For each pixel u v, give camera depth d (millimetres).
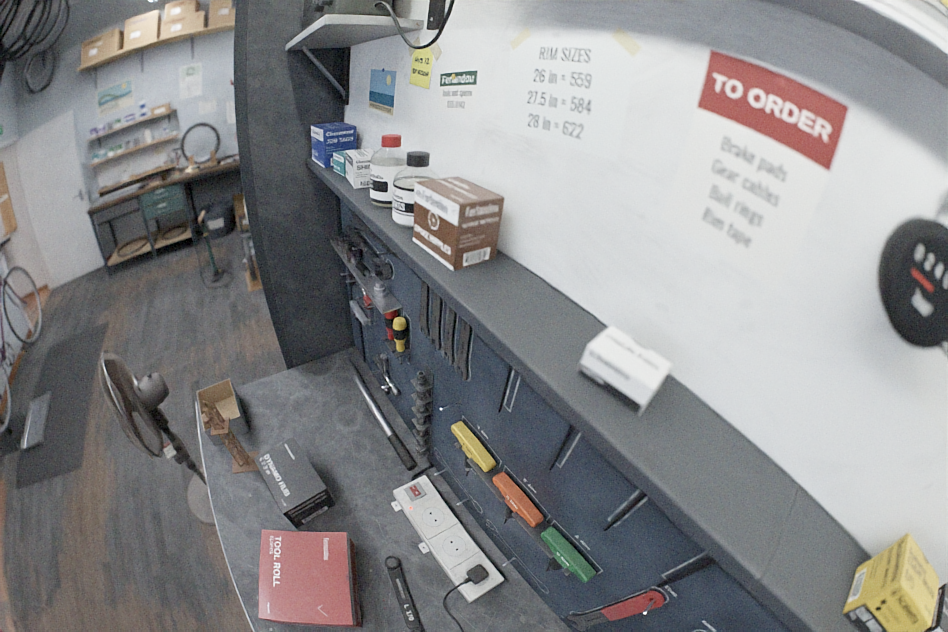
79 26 1030
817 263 153
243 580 519
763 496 177
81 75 1456
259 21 482
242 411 877
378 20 360
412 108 489
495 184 395
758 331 202
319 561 537
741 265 202
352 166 542
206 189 3429
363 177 558
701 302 238
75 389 1455
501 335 297
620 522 347
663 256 255
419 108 474
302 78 627
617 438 221
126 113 2194
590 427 233
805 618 92
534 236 370
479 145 395
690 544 265
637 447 216
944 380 71
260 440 828
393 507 751
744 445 216
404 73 478
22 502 602
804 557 130
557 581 511
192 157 2827
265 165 695
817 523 148
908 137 69
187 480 1336
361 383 1022
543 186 337
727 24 140
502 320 314
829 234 141
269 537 549
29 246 1809
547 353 285
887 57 56
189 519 1175
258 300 2626
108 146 2225
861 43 68
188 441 1519
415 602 574
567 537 446
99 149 2149
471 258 377
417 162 407
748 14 124
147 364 1862
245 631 847
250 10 453
